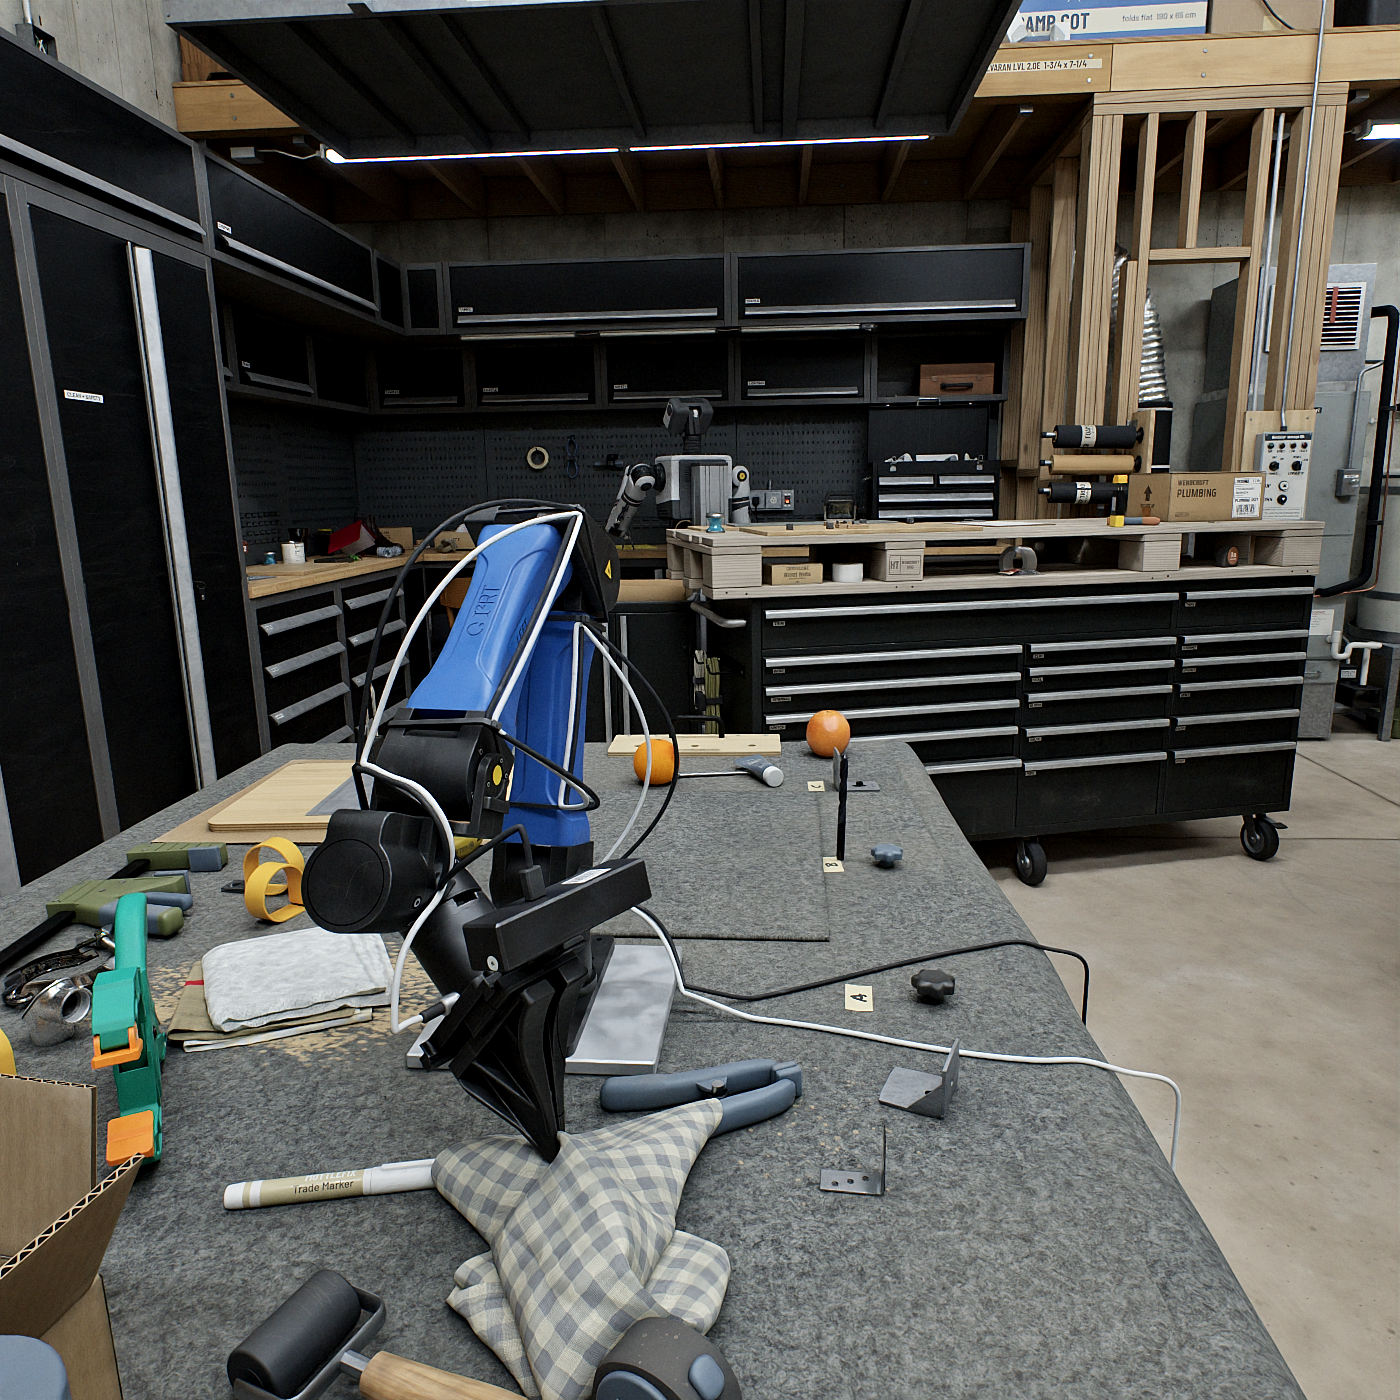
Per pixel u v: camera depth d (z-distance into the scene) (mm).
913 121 3630
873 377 4860
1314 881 3118
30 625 2303
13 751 2251
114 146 2601
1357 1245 1643
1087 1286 569
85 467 2489
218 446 3086
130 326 2665
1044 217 4526
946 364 4844
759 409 5115
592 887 573
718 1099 722
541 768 814
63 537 2409
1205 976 2536
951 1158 679
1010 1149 687
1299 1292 1550
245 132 3886
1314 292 3718
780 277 4489
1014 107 3840
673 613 3536
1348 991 2451
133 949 751
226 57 2934
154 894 1090
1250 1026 2302
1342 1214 1712
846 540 2733
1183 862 3290
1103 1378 511
